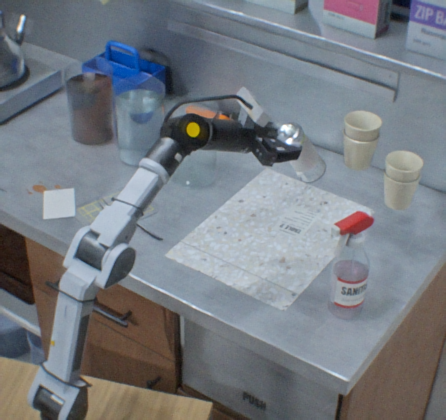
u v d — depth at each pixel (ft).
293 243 6.220
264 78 7.256
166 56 7.775
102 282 4.524
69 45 8.448
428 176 6.788
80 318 4.564
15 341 8.519
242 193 6.700
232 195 6.693
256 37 7.069
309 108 7.141
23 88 7.570
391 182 5.643
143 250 6.141
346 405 5.509
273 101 7.325
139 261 6.043
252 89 7.392
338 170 6.998
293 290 5.818
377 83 6.617
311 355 5.350
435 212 6.568
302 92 7.100
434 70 5.600
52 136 7.333
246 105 4.865
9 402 5.346
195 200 6.632
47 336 7.177
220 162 7.056
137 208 4.640
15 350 8.591
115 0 7.789
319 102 7.051
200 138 4.816
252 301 5.739
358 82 6.675
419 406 7.775
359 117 5.792
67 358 4.644
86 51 8.350
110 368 6.838
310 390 5.552
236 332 5.566
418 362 6.923
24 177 6.837
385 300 5.765
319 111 7.097
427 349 7.048
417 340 6.554
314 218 6.455
